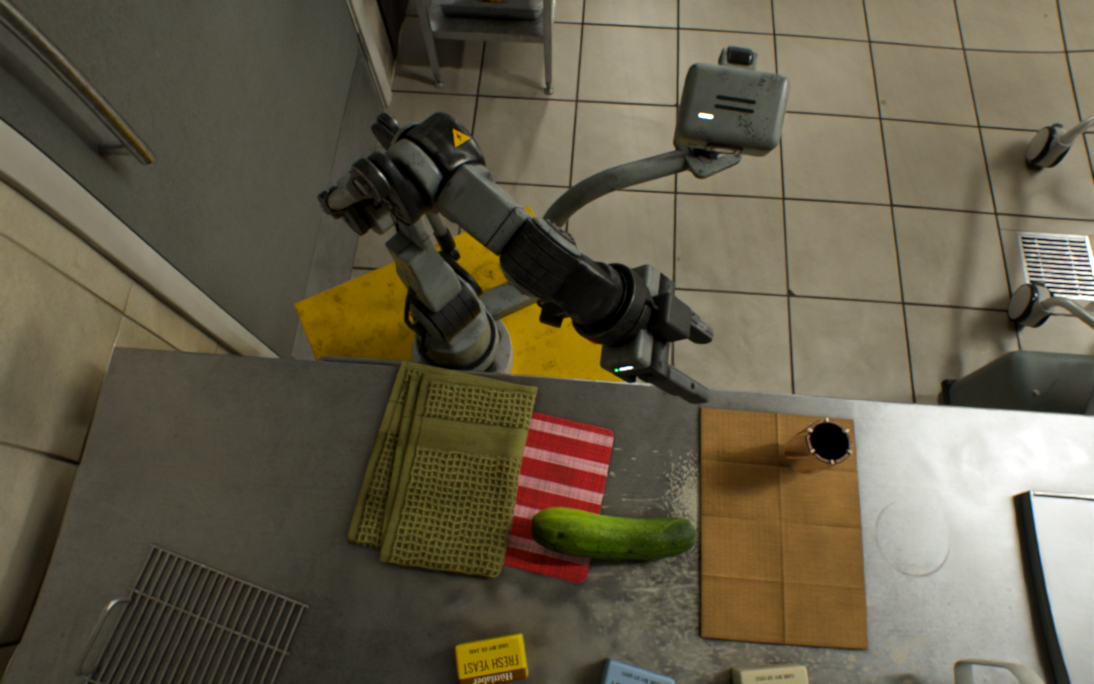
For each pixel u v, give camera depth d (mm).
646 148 1952
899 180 1903
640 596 692
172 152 986
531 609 689
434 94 2029
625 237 1853
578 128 1980
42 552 778
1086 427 745
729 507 717
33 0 724
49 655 679
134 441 755
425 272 708
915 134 1957
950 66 2044
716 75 594
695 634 679
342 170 1694
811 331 1749
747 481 726
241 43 1157
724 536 707
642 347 454
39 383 757
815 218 1864
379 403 766
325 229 1607
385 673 670
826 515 713
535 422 754
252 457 747
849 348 1731
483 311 844
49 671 674
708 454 737
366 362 880
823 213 1869
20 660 679
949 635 673
